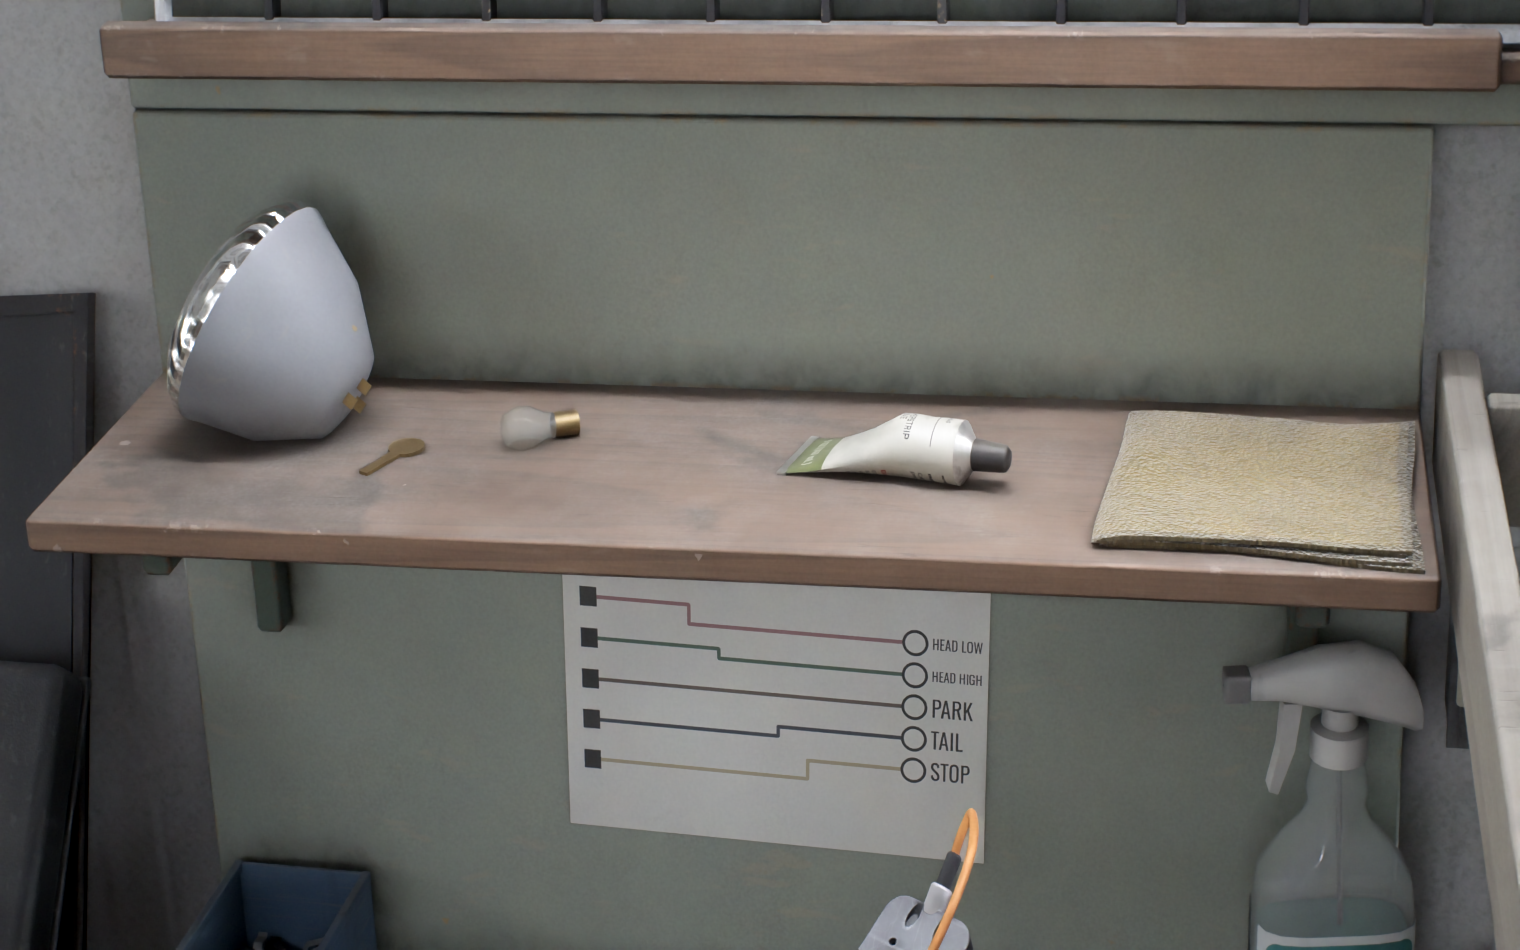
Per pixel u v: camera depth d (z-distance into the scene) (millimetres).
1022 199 1670
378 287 1771
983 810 1819
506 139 1719
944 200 1680
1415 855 1830
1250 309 1667
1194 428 1644
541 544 1562
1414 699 1676
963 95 1655
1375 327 1657
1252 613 1736
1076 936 1840
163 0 1672
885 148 1675
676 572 1552
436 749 1883
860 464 1608
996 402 1709
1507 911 1183
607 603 1818
